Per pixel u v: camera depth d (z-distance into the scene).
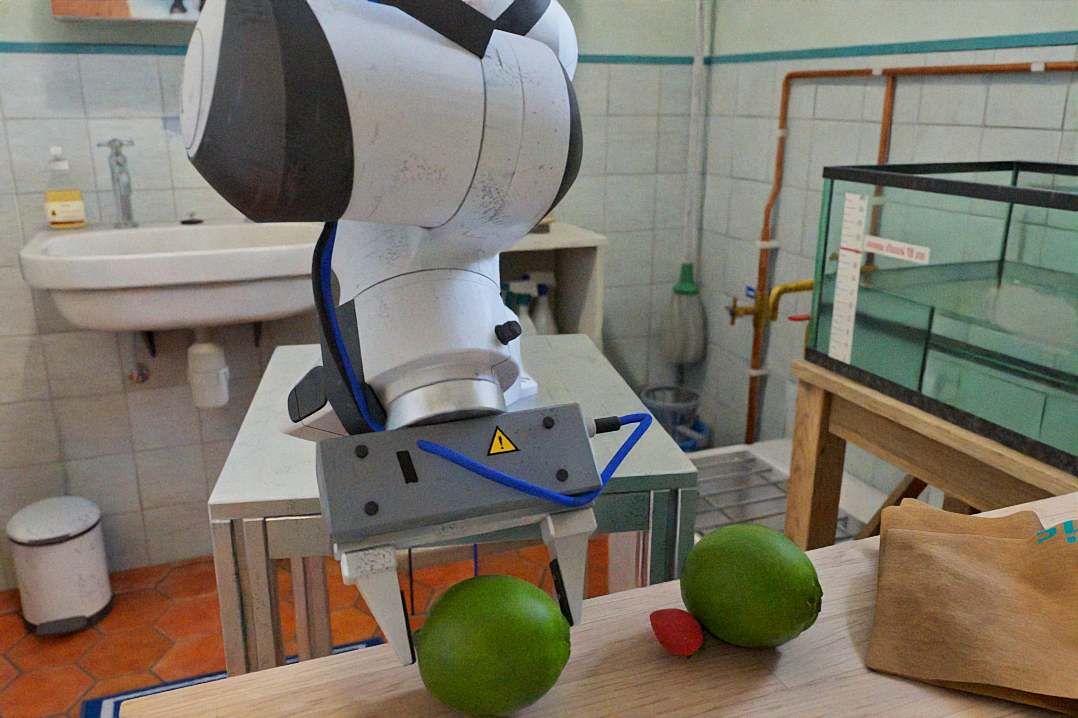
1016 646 0.423
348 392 0.427
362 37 0.348
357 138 0.349
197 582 2.081
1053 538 0.472
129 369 2.002
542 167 0.396
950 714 0.401
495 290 0.454
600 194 2.321
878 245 1.205
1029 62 1.410
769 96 2.067
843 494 1.825
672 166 2.377
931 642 0.433
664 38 2.275
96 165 1.871
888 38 1.713
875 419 1.256
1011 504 1.053
